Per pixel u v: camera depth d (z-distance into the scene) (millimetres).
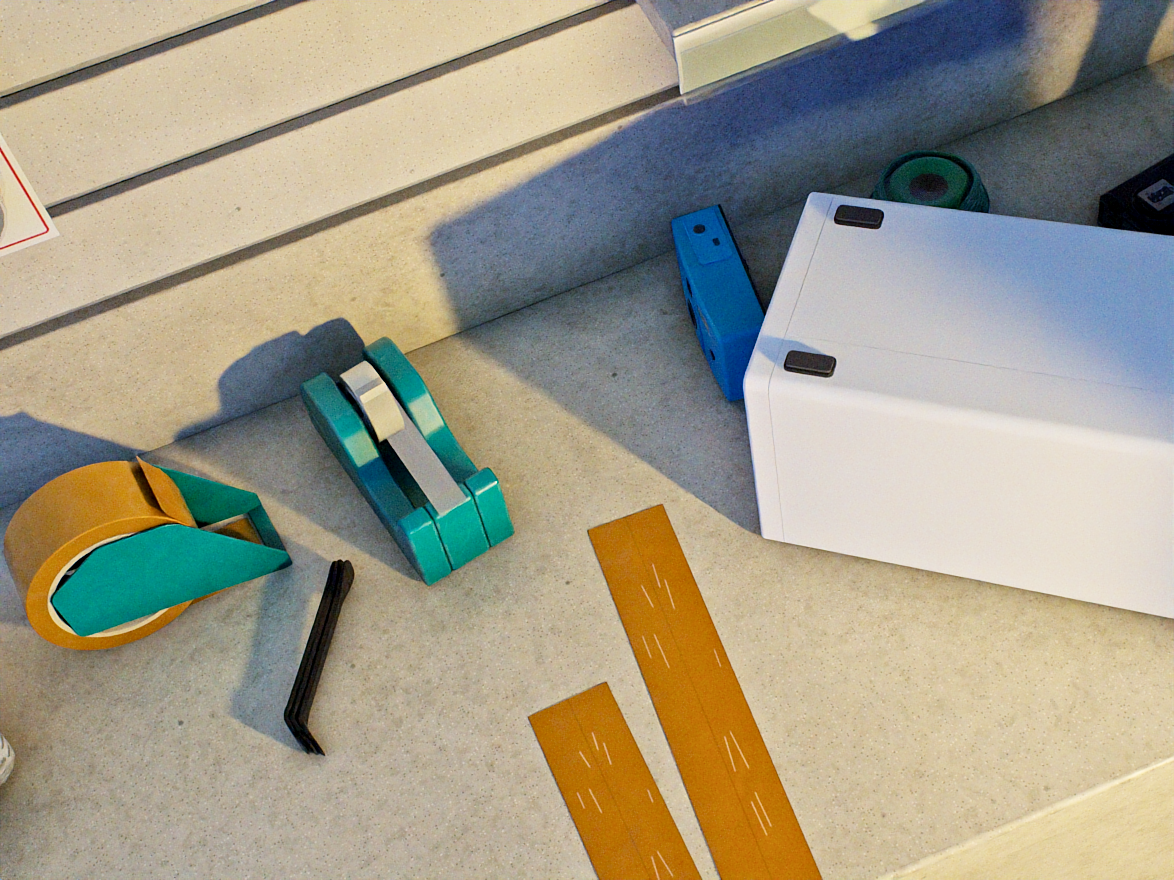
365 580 1027
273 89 946
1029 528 903
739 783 911
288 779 955
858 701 929
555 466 1056
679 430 1058
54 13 869
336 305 1078
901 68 1102
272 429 1110
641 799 914
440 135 1010
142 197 968
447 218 1058
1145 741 891
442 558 1001
